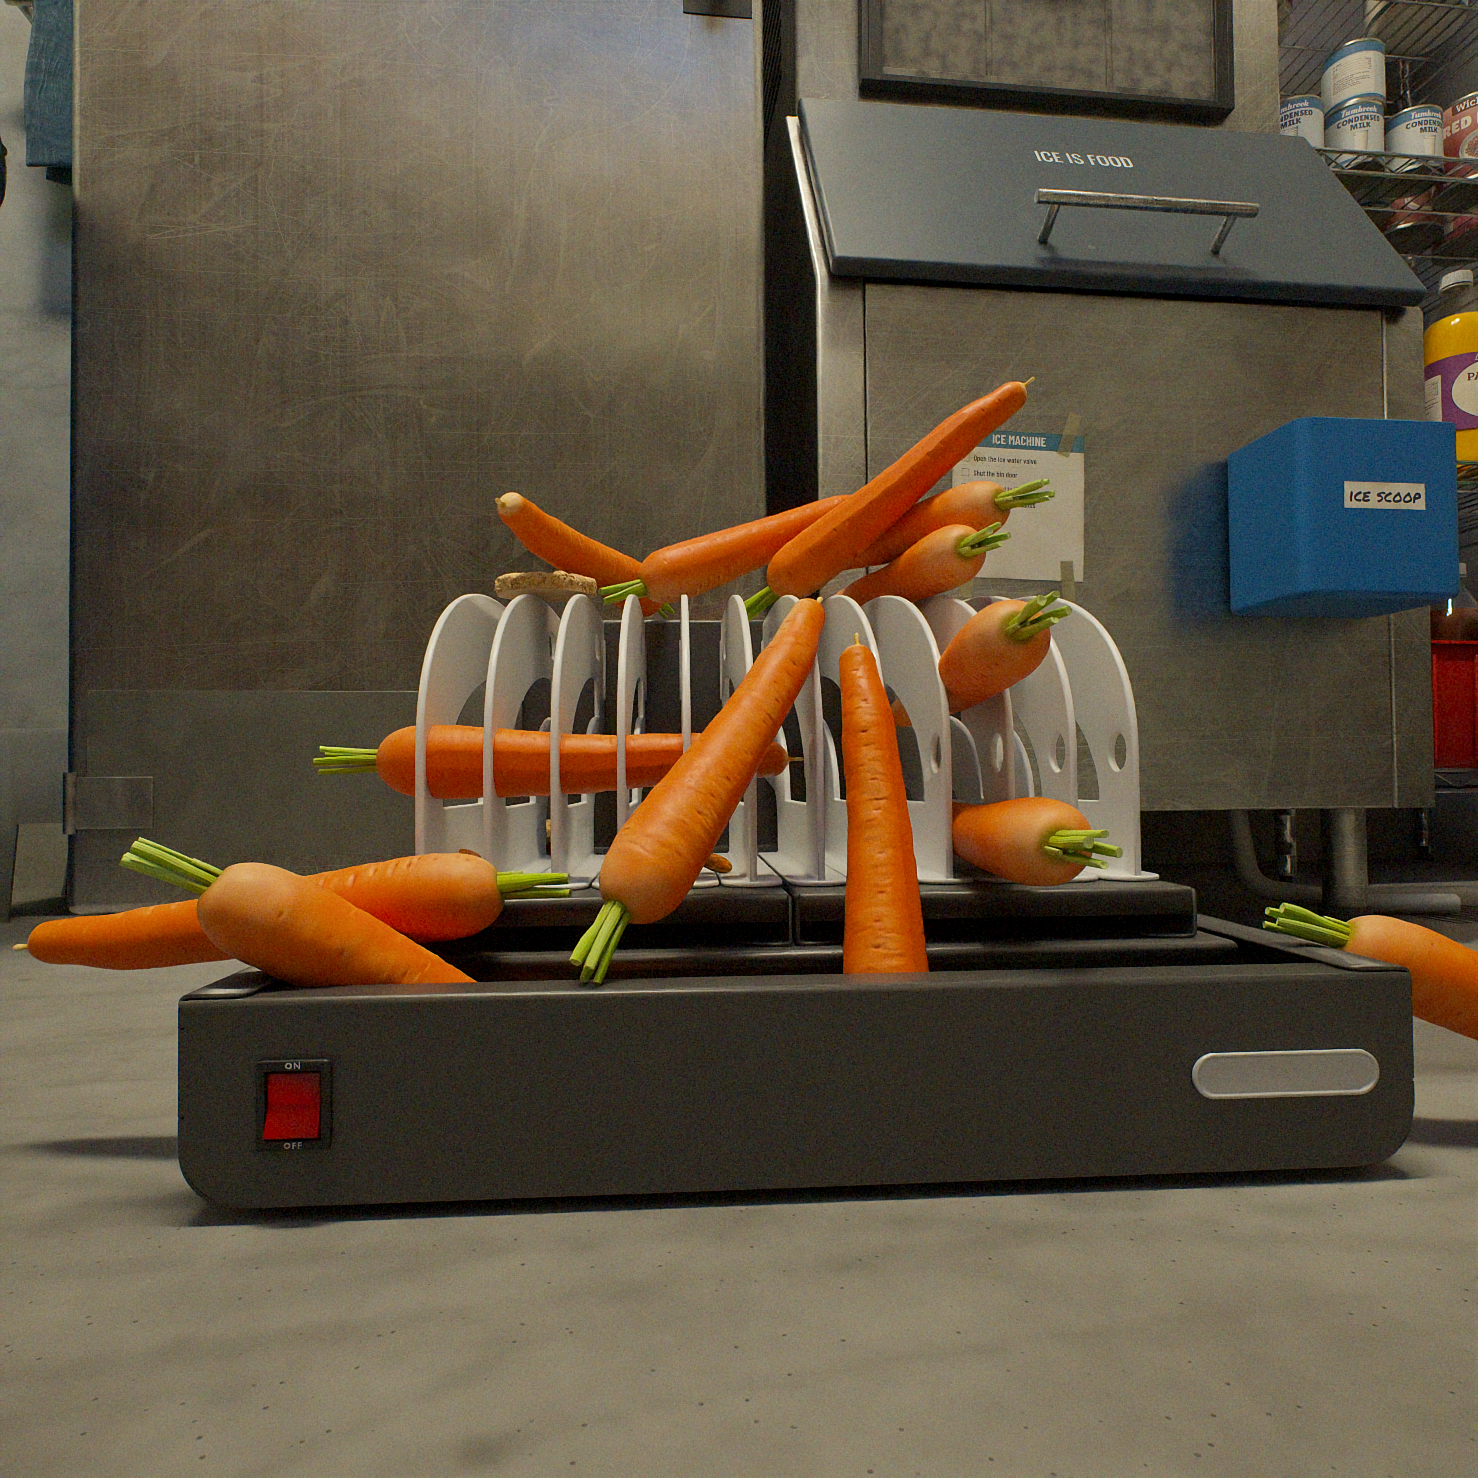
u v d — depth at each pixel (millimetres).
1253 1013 353
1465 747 1278
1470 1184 351
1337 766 897
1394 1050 356
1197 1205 336
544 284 878
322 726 845
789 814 561
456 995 335
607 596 607
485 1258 303
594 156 886
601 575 615
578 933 465
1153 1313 269
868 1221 326
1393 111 1737
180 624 833
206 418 840
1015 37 1049
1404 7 1509
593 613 632
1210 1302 274
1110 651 482
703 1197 346
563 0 886
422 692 444
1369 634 904
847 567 659
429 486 861
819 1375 242
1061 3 1057
